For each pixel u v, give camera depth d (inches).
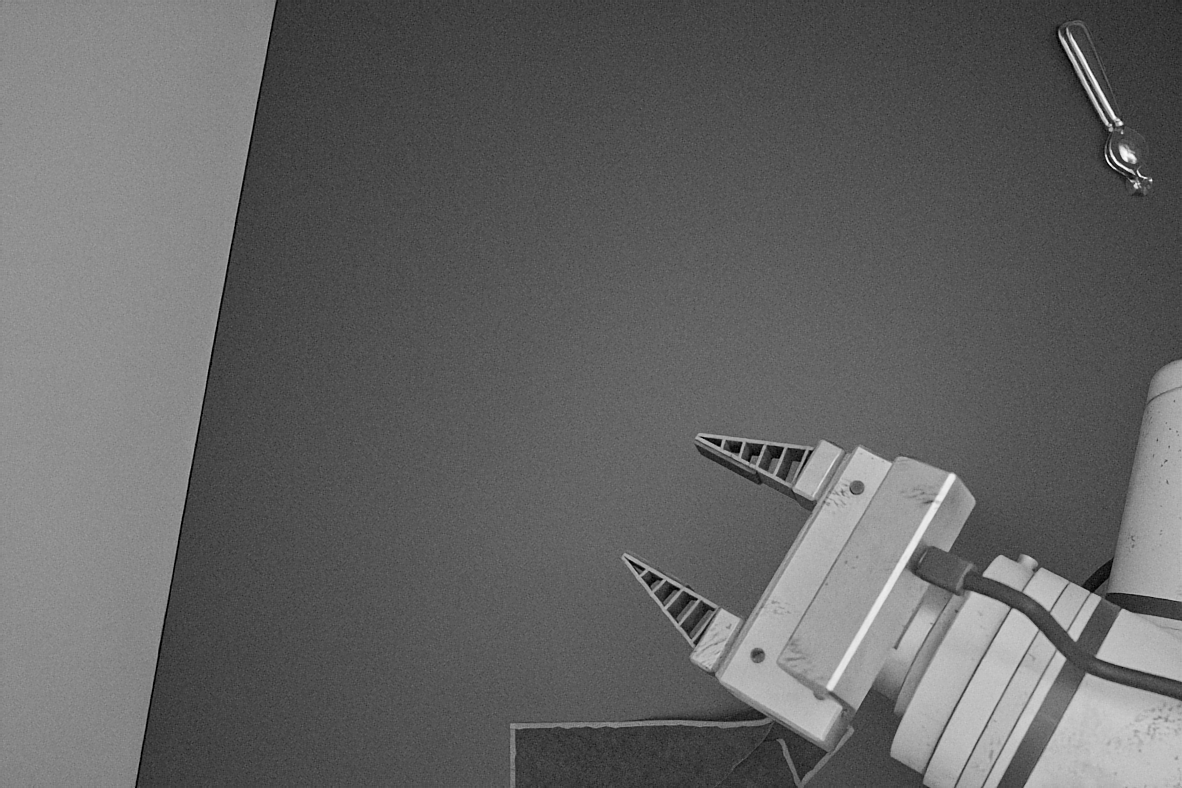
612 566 38.61
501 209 39.81
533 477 38.88
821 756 37.98
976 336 39.54
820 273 39.71
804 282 39.67
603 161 40.02
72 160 27.76
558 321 39.43
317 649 38.23
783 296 39.61
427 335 39.33
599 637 38.37
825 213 39.92
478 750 37.95
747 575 38.63
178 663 38.13
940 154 40.18
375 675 38.16
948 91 40.42
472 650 38.28
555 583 38.53
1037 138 40.28
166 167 33.29
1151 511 23.91
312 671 38.15
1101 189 40.12
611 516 38.78
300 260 39.55
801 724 20.61
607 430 39.07
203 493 38.71
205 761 37.82
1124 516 24.89
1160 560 23.44
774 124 40.23
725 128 40.19
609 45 40.45
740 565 38.66
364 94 40.17
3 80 24.30
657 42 40.48
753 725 36.65
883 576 18.06
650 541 38.71
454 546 38.62
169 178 33.62
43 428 28.23
